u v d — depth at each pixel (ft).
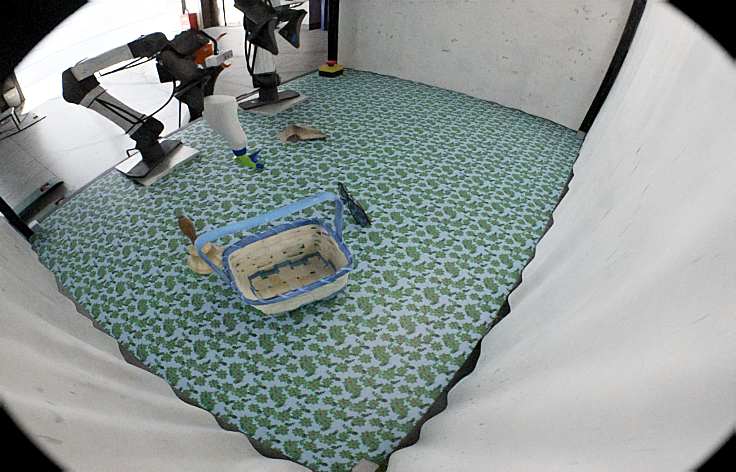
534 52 3.164
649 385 0.315
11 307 0.723
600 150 1.967
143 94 9.799
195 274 2.155
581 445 0.376
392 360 1.867
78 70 1.737
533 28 2.872
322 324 1.992
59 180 6.365
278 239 2.040
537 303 1.334
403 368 1.837
